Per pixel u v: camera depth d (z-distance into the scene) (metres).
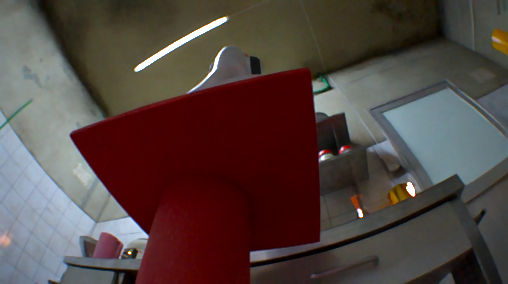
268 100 0.229
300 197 0.316
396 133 1.296
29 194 1.278
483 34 1.198
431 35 1.981
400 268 0.299
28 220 1.173
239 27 2.104
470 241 0.255
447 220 0.308
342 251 0.387
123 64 2.279
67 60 2.094
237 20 2.061
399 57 1.978
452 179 0.350
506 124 0.793
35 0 1.500
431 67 1.611
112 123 0.244
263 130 0.250
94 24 1.954
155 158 0.275
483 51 1.298
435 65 1.603
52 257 1.262
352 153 1.038
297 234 0.378
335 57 2.265
